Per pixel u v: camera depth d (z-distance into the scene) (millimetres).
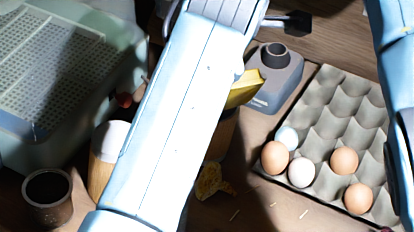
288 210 1187
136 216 669
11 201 1211
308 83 1367
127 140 701
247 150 1268
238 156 1260
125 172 684
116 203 672
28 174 1216
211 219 1179
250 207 1192
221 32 722
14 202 1209
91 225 663
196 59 705
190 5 733
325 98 1321
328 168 1192
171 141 685
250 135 1289
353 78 1337
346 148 1182
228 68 720
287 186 1217
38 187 1191
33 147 1153
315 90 1325
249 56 1416
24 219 1187
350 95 1343
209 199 1204
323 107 1270
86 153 1271
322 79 1356
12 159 1211
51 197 1209
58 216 1155
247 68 1320
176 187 685
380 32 627
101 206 684
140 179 675
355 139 1265
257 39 1443
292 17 811
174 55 713
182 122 690
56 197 1209
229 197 1206
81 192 1219
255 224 1172
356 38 1311
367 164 1211
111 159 1124
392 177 549
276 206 1193
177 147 685
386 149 559
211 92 706
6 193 1221
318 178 1191
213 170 1193
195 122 694
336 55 1362
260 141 1280
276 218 1178
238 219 1178
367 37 1296
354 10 1273
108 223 659
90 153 1153
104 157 1125
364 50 1319
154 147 683
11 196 1217
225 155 1256
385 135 1238
